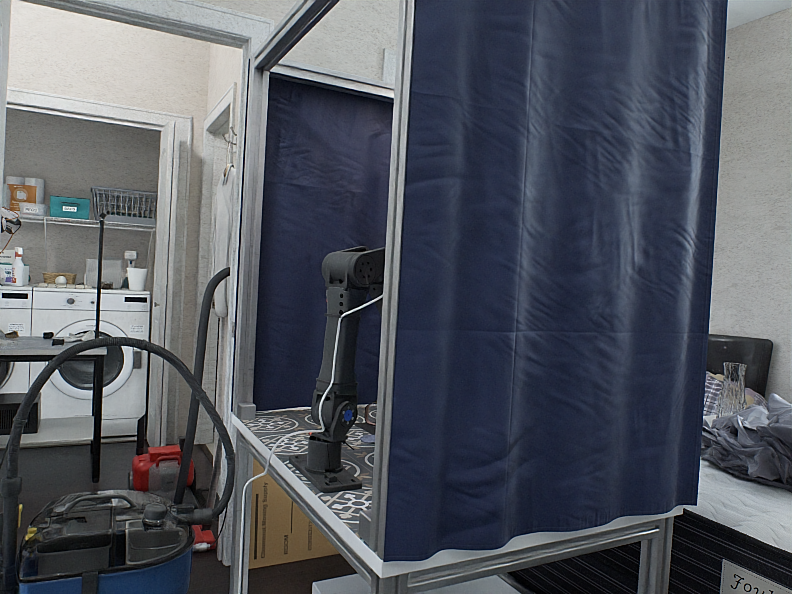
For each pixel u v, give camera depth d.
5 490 1.766
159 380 3.549
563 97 0.863
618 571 1.367
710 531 1.169
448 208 0.768
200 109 3.899
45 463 3.382
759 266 3.275
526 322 0.846
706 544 1.172
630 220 0.925
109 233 4.575
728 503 1.200
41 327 3.723
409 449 0.766
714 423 1.777
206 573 2.268
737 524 1.140
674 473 1.001
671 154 0.964
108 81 3.641
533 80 0.819
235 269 2.336
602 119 0.886
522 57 0.805
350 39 2.481
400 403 0.762
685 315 0.993
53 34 3.493
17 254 3.739
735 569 1.113
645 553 1.064
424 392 0.766
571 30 0.863
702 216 1.016
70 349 1.833
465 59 0.775
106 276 4.142
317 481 1.021
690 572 1.199
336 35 2.452
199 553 2.425
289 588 2.196
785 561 1.041
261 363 1.555
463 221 0.793
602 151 0.889
